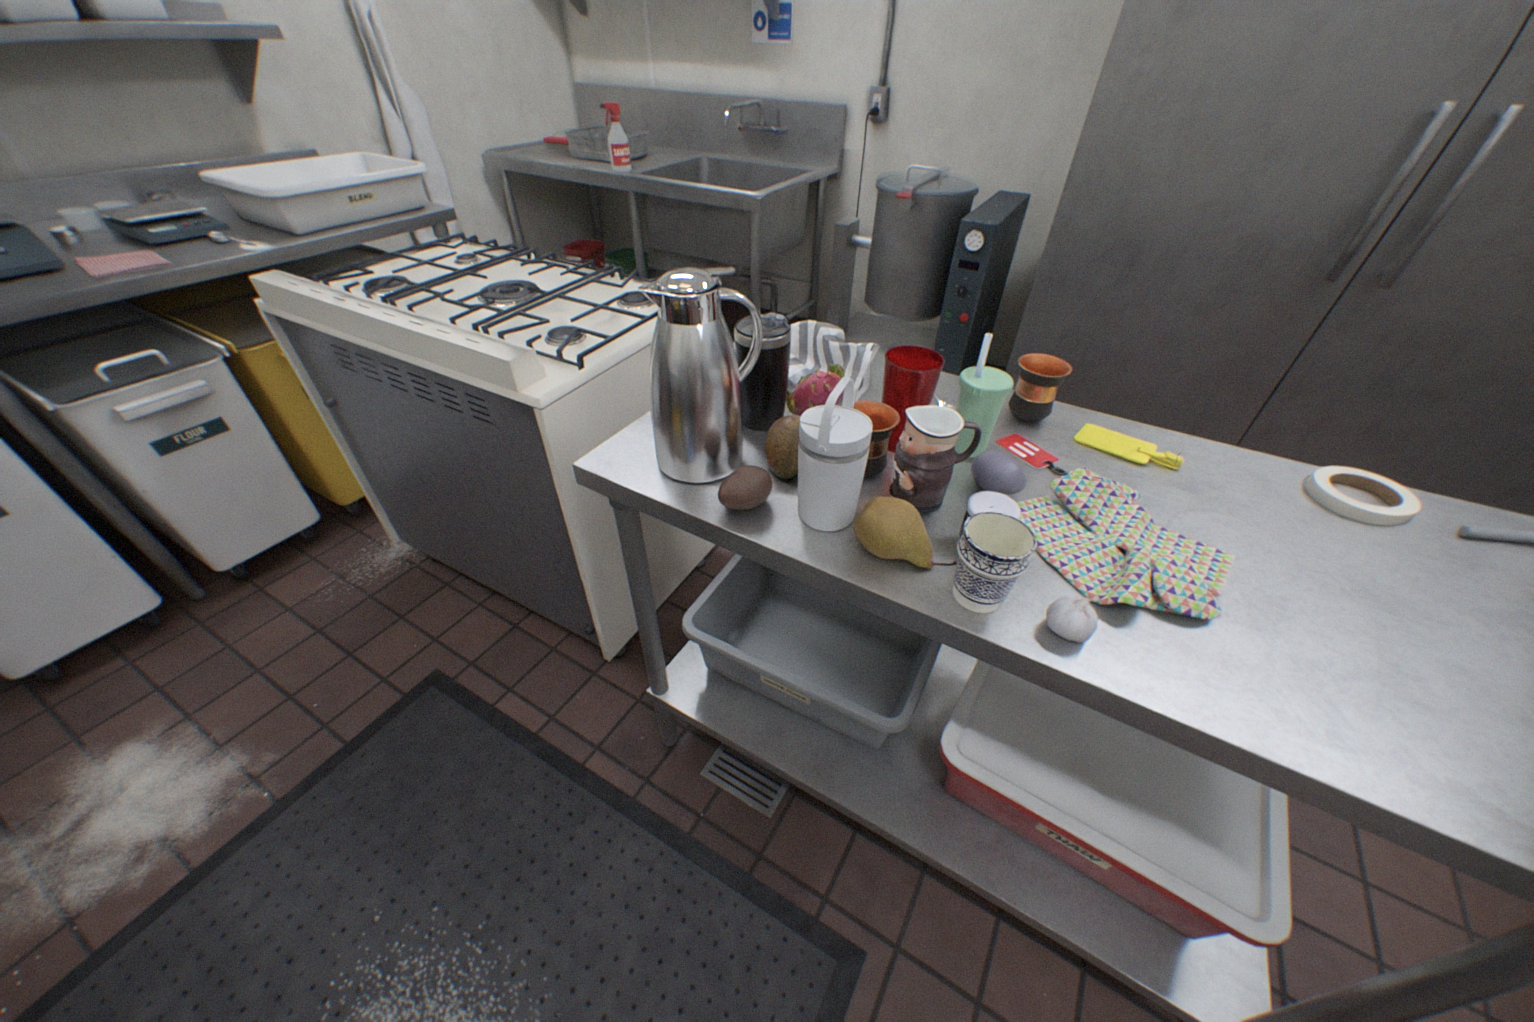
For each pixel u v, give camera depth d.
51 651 1.533
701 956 1.142
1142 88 1.407
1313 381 1.550
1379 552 0.761
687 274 0.708
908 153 2.487
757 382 0.898
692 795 1.387
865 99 2.458
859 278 2.910
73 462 1.497
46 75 1.731
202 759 1.446
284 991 1.104
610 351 1.201
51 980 1.126
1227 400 1.669
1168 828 0.944
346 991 1.103
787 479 0.867
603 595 1.424
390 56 2.399
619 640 1.563
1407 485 1.576
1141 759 1.030
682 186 2.322
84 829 1.328
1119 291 1.655
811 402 0.937
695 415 0.779
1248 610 0.684
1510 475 1.468
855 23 2.331
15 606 1.448
